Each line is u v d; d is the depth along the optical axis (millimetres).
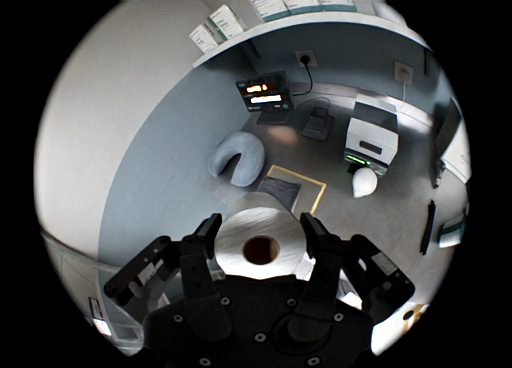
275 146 512
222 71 501
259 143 467
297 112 536
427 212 140
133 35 149
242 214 87
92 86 141
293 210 376
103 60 120
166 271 61
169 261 64
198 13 255
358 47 219
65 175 135
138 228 444
